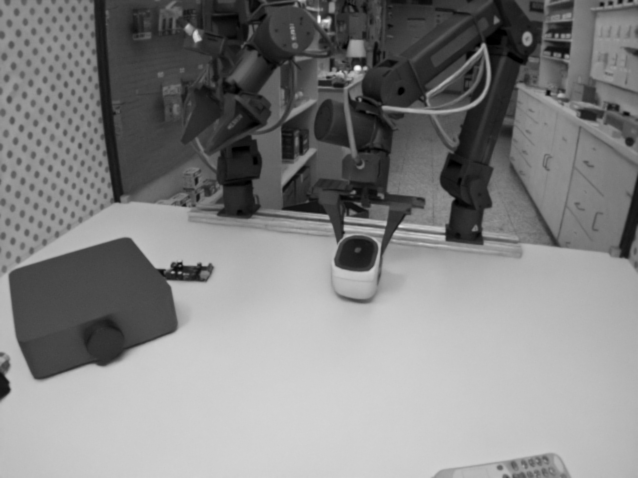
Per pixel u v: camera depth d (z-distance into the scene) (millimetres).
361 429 437
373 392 486
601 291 667
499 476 349
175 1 491
